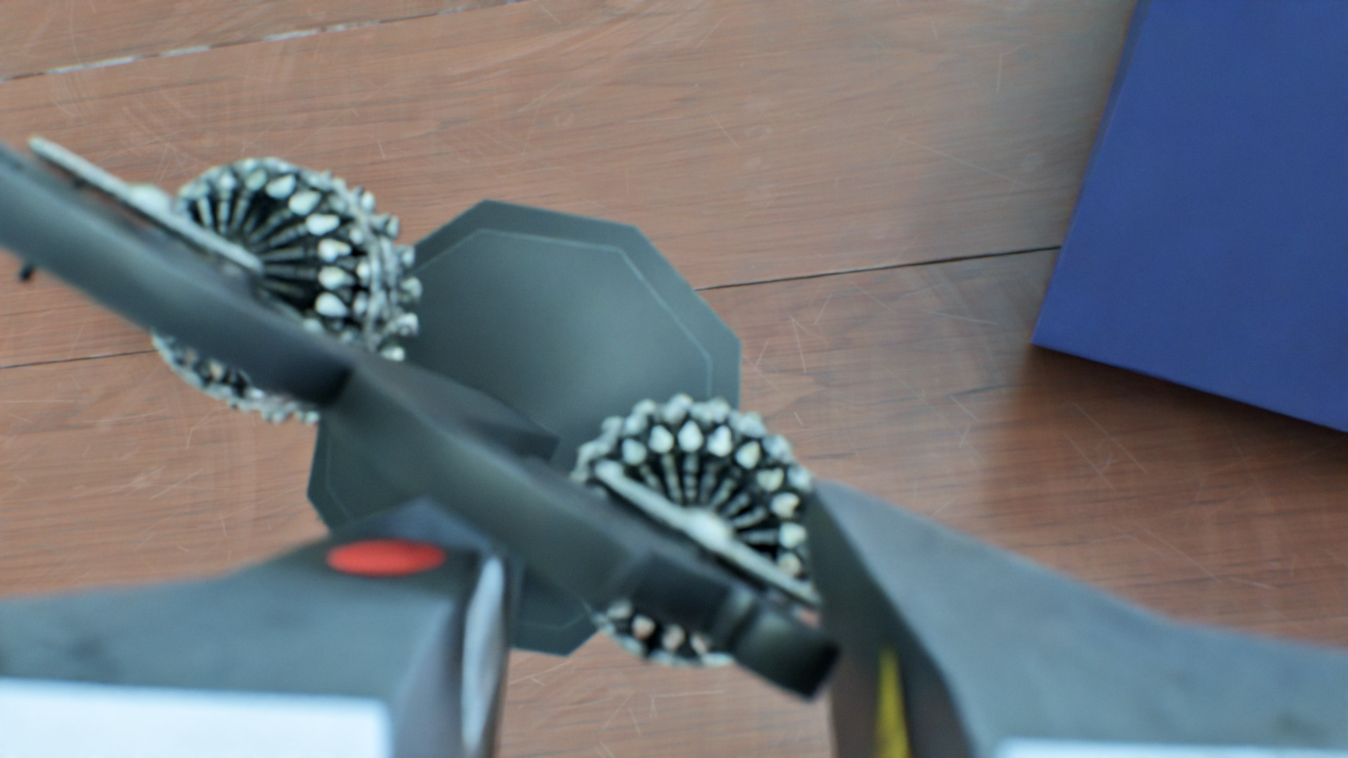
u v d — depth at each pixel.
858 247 0.463
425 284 0.191
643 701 0.383
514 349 0.189
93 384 0.498
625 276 0.187
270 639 0.064
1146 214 0.329
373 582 0.075
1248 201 0.308
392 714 0.057
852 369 0.435
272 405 0.149
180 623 0.067
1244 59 0.273
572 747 0.379
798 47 0.527
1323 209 0.298
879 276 0.454
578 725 0.383
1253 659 0.063
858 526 0.093
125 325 0.512
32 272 0.099
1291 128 0.283
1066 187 0.460
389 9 0.593
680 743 0.374
